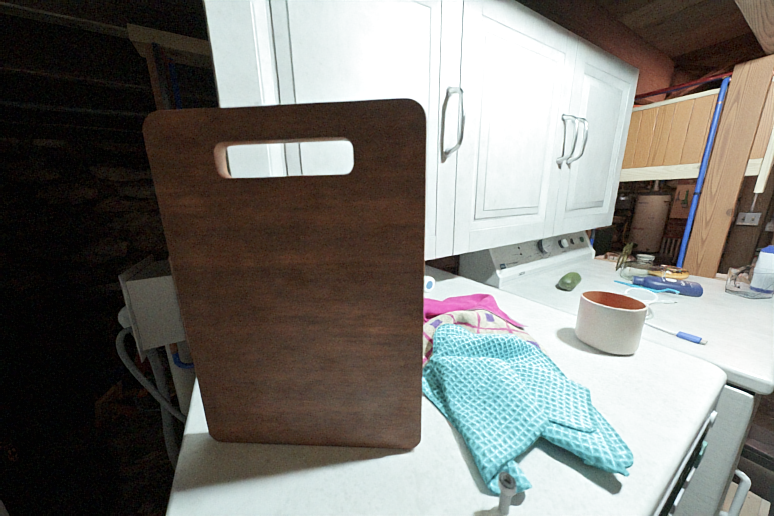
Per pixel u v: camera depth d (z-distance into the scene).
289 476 0.236
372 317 0.226
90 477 1.197
